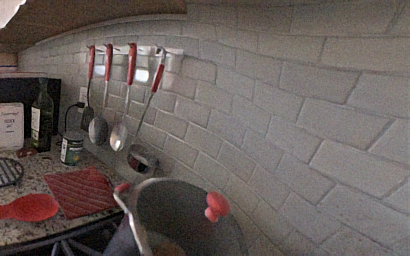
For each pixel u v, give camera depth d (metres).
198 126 0.248
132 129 0.462
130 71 0.360
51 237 0.346
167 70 0.292
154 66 0.327
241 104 0.117
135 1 0.230
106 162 0.611
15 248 0.295
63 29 0.640
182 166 0.308
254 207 0.096
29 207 0.418
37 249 0.298
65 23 0.546
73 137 0.565
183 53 0.224
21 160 0.652
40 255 0.325
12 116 0.644
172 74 0.281
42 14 0.464
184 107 0.275
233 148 0.159
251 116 0.097
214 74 0.165
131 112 0.453
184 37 0.202
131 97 0.438
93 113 0.581
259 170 0.089
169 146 0.342
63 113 0.872
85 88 0.645
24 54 1.260
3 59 1.432
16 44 1.013
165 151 0.357
